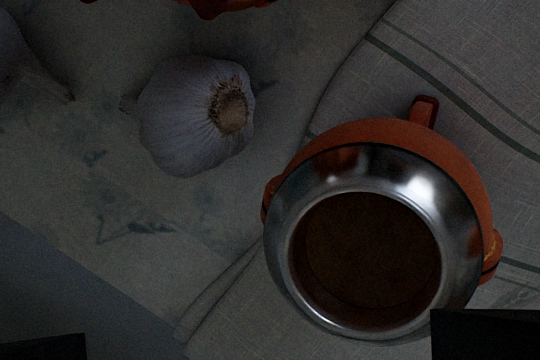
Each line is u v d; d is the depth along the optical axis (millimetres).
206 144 383
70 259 806
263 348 487
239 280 471
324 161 324
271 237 336
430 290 326
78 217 481
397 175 313
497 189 415
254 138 435
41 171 474
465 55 391
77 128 457
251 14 408
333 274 383
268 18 407
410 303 334
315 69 413
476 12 381
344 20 399
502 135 403
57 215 484
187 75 385
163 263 481
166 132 379
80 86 446
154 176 458
